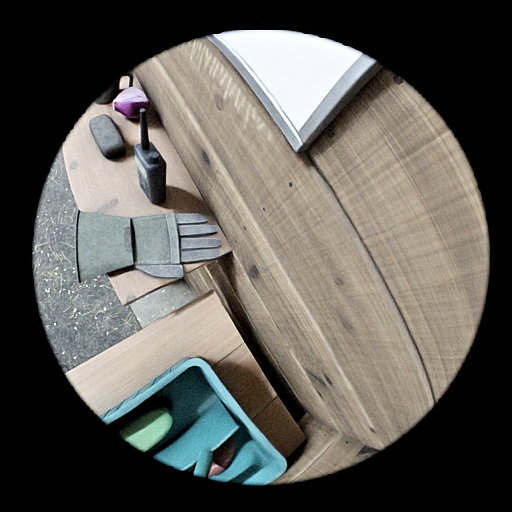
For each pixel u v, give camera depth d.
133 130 0.402
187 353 0.409
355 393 0.309
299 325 0.351
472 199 0.102
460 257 0.123
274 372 0.611
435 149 0.109
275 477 0.288
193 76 0.262
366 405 0.294
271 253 0.317
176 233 0.374
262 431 0.423
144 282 0.342
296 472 0.371
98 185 0.346
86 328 0.990
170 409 0.345
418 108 0.104
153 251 0.351
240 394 0.429
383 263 0.177
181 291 1.265
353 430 0.372
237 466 0.342
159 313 1.178
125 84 0.420
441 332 0.155
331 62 0.118
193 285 1.067
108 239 0.316
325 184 0.192
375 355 0.232
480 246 0.108
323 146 0.171
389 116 0.121
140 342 0.378
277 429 0.438
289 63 0.141
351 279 0.213
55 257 0.999
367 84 0.120
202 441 0.297
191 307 0.437
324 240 0.219
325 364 0.340
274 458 0.319
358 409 0.319
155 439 0.285
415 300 0.165
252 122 0.221
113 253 0.315
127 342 0.368
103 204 0.343
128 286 0.329
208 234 0.408
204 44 0.211
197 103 0.287
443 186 0.115
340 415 0.387
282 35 0.128
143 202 0.375
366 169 0.152
